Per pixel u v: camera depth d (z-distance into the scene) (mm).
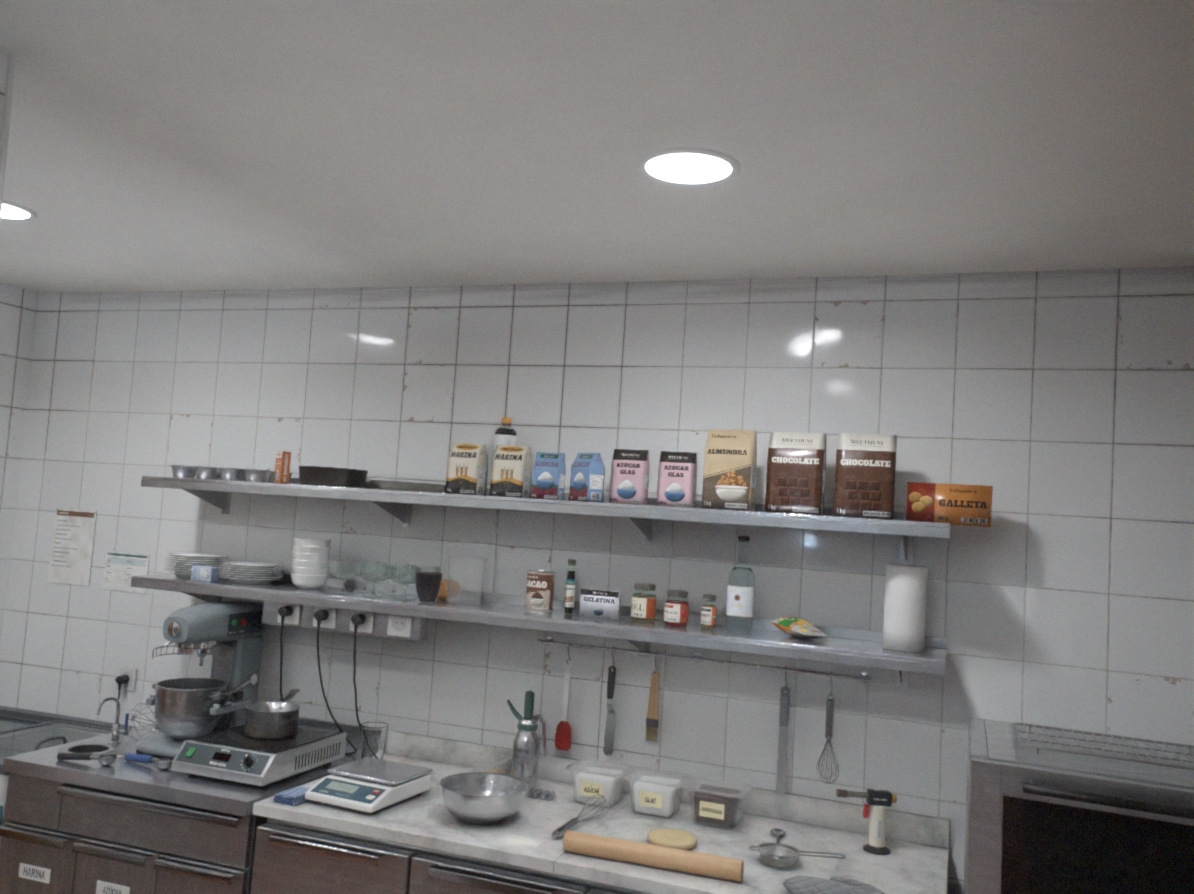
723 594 3099
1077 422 2799
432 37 1684
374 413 3592
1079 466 2788
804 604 3011
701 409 3174
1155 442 2730
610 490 3065
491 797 2668
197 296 3915
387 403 3577
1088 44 1578
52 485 4085
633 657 3181
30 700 4024
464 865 2595
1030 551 2811
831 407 3034
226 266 3473
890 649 2733
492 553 3383
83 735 3636
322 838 2735
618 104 1902
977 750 2328
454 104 1953
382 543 3534
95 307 4089
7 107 1872
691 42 1642
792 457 2888
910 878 2534
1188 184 2143
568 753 3228
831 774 2876
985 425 2880
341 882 2698
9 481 4110
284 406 3730
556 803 2966
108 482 3987
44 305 4185
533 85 1843
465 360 3483
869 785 2905
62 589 4019
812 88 1783
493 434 3421
